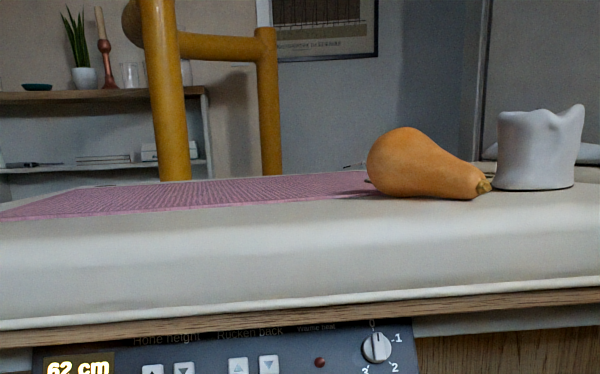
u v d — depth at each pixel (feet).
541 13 6.225
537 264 1.266
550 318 1.526
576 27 5.885
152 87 3.789
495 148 3.250
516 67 6.617
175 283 1.210
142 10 3.655
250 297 1.244
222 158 7.241
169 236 1.211
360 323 1.428
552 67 6.193
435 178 1.446
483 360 1.982
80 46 6.406
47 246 1.191
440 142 11.944
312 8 10.944
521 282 1.284
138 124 7.007
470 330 1.518
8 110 6.850
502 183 1.594
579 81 5.934
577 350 1.999
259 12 6.739
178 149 3.901
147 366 1.360
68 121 6.935
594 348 2.002
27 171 6.604
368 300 1.260
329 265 1.227
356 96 11.524
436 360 1.968
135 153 7.105
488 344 1.965
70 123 6.943
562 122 1.482
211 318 1.261
